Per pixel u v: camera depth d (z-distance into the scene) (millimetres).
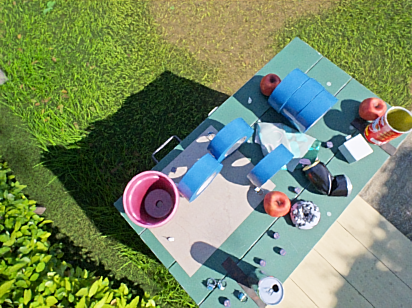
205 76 1576
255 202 787
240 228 766
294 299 1171
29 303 709
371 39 1610
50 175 1410
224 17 1712
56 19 1743
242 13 1719
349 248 1231
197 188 674
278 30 1669
